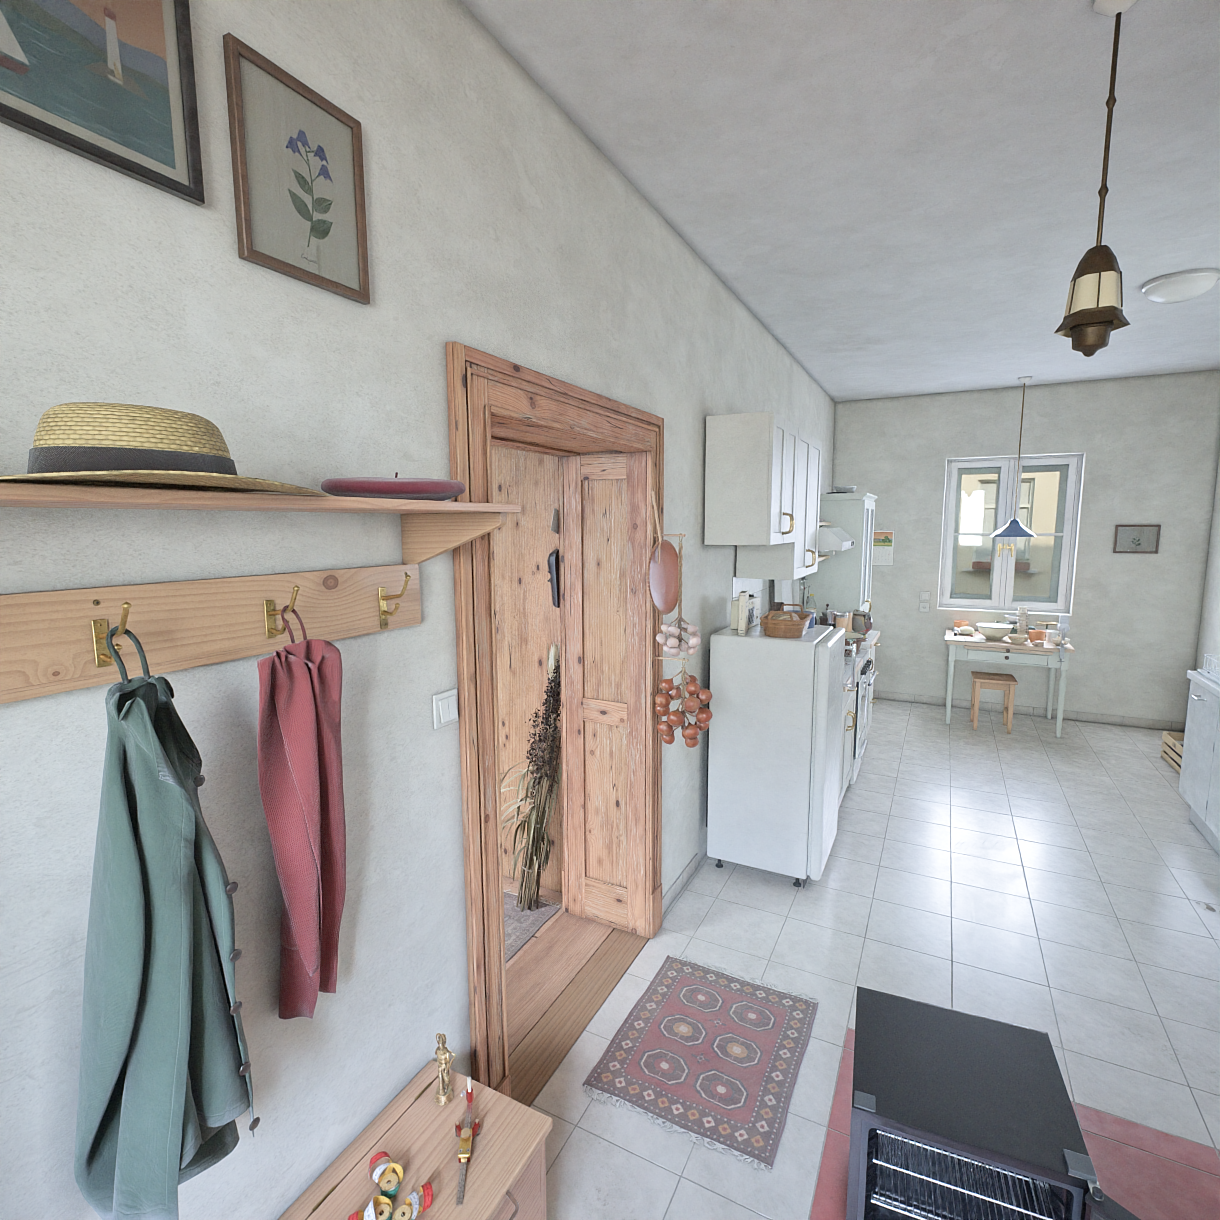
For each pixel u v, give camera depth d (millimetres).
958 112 1900
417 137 1395
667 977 2533
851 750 4202
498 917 1784
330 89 1200
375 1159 1308
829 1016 2337
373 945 1410
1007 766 4727
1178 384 5242
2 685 811
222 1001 942
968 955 2663
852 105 1866
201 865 923
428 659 1513
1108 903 3023
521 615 3042
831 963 2619
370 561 1344
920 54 1664
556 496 2880
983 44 1630
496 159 1632
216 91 1020
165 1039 859
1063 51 1656
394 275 1359
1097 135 2016
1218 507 5123
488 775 1709
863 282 3238
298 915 1108
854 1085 1452
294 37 1131
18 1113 866
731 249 2842
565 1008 2377
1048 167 2197
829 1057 2158
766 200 2413
